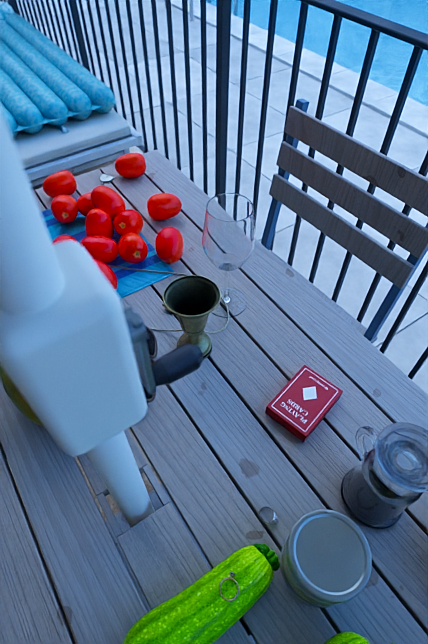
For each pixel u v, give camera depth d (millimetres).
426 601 456
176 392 615
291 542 431
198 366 366
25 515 515
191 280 594
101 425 296
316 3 937
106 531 498
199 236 830
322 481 536
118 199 795
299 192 1013
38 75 2017
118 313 231
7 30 2310
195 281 595
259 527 502
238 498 523
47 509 513
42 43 2202
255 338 676
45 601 455
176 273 761
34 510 513
